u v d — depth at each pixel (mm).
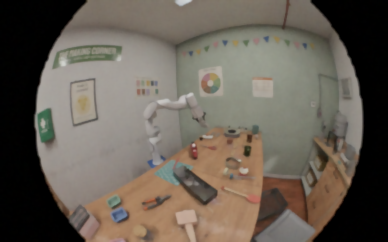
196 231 262
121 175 1113
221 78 1551
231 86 1500
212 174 665
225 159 837
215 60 1517
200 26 1212
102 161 875
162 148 1878
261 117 1356
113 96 1013
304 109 931
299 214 421
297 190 847
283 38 797
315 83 709
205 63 1624
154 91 1614
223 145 1104
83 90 603
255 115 1402
